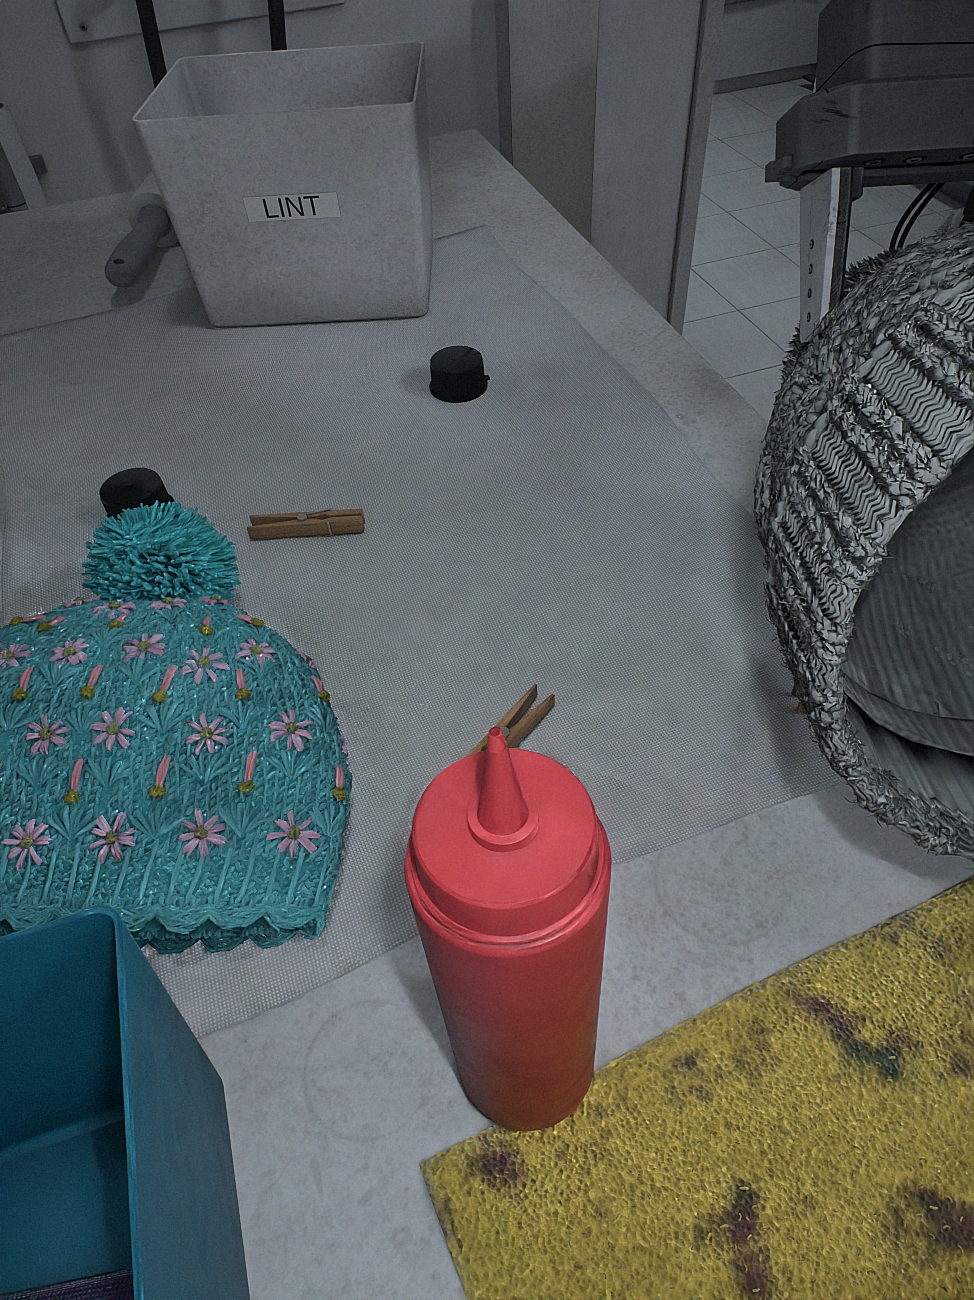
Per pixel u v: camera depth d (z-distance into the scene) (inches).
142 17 35.43
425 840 8.08
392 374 26.11
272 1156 12.45
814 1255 11.28
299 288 27.35
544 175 47.39
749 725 16.89
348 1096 12.92
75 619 16.78
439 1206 11.85
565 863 7.82
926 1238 11.34
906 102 12.00
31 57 38.32
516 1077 10.53
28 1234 11.91
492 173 36.10
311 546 21.12
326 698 16.08
